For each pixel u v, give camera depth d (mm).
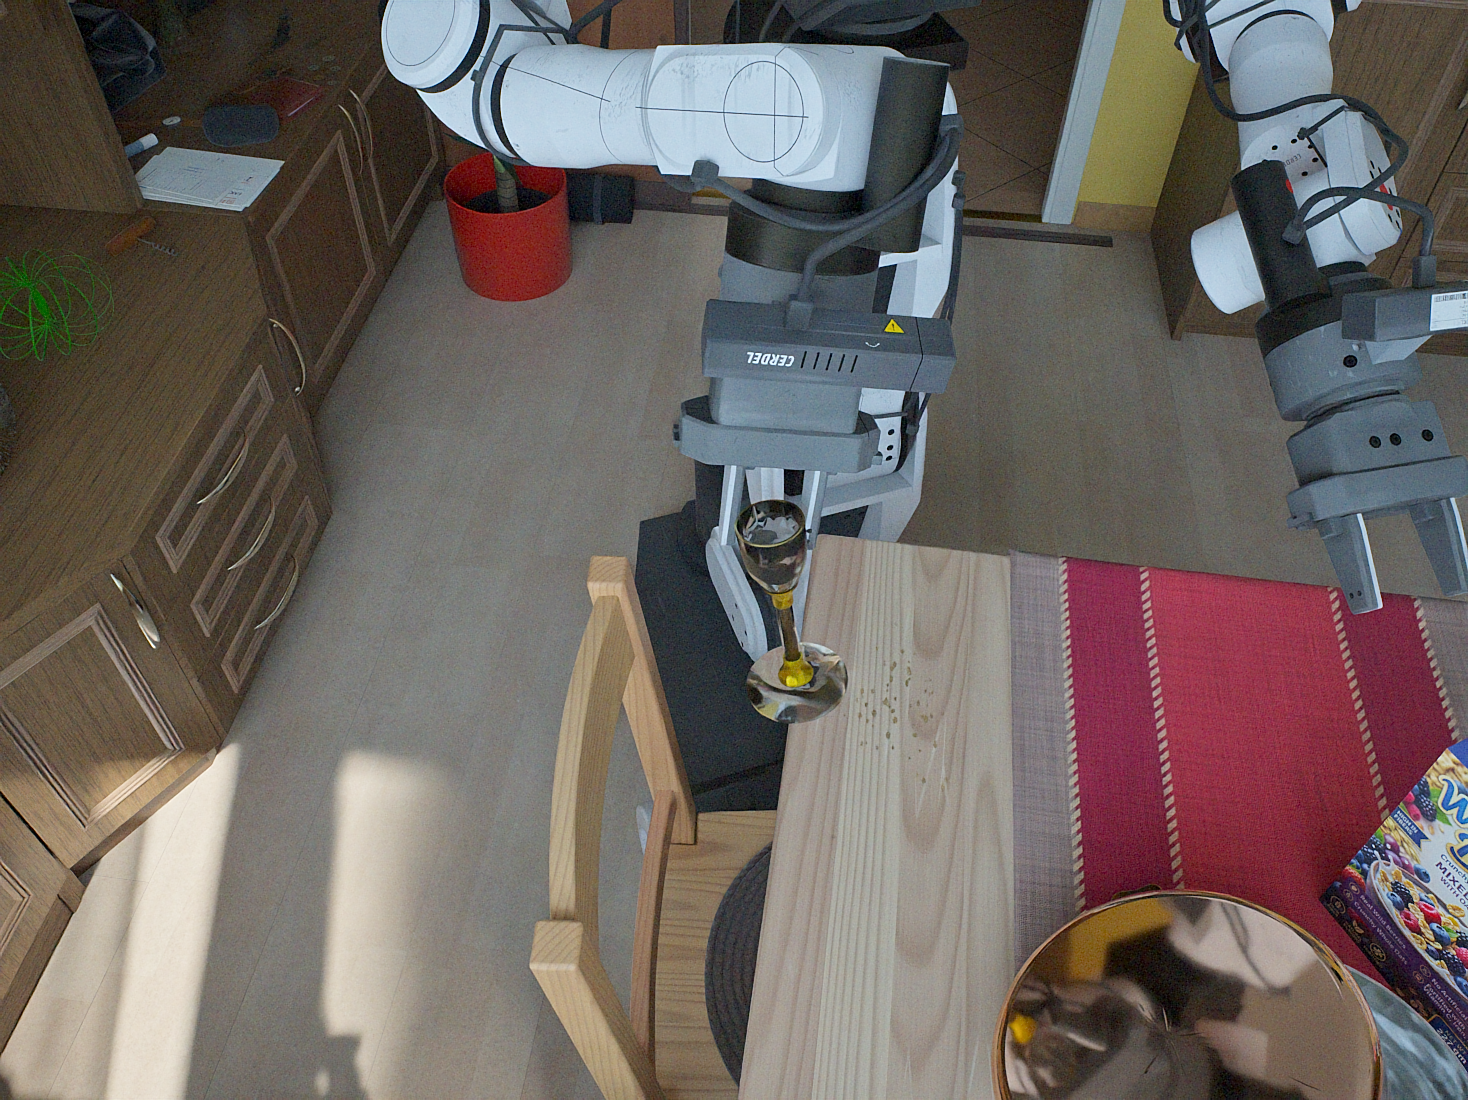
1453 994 748
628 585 917
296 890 1638
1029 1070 710
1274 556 2071
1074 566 1046
